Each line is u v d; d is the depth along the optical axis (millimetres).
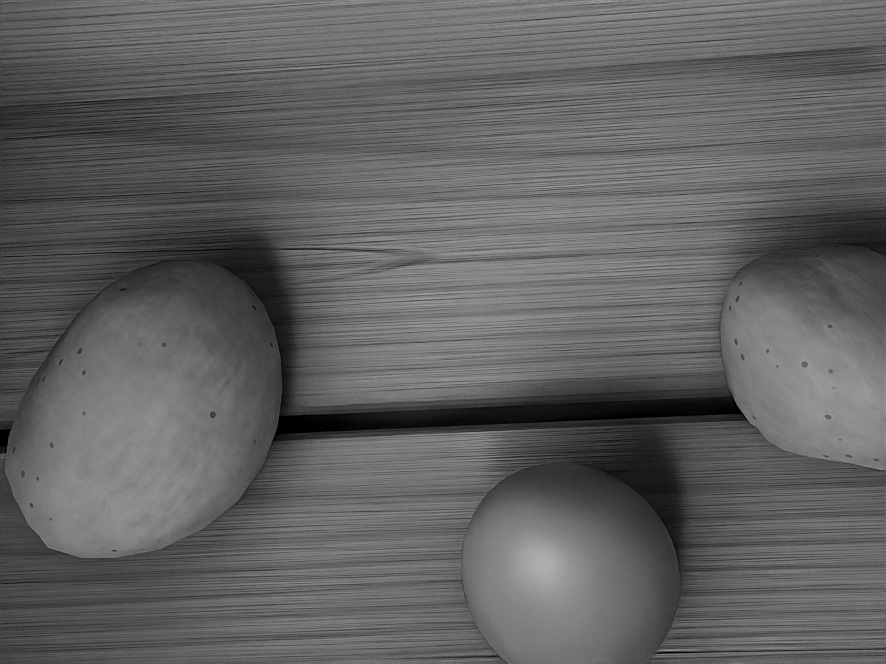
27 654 423
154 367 391
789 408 388
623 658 373
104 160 453
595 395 425
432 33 415
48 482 396
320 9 403
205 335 398
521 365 425
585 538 360
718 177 430
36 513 401
